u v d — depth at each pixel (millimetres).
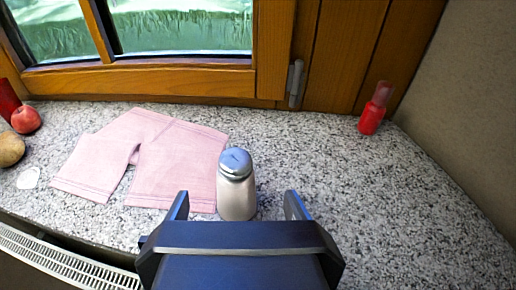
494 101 226
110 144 404
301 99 432
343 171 344
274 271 95
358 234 271
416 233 260
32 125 465
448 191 296
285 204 182
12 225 750
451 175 316
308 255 102
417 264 233
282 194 325
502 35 192
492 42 207
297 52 364
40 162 406
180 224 124
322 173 345
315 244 106
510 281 188
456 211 271
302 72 385
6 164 384
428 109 336
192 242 111
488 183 254
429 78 318
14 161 395
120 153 388
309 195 320
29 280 1007
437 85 307
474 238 239
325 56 361
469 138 274
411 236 258
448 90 291
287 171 353
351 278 235
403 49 316
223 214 289
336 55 355
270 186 336
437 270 222
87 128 470
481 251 224
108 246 285
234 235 115
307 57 366
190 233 117
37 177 376
